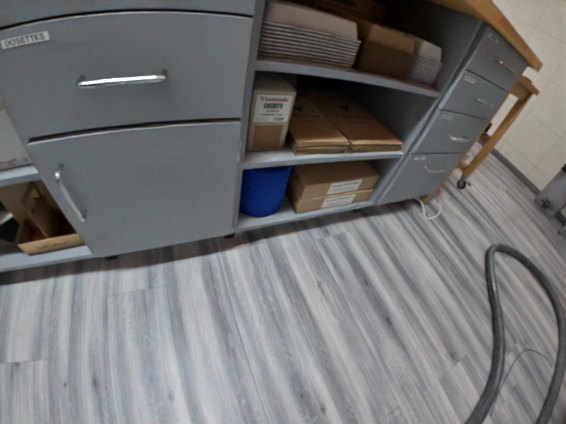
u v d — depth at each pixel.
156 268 0.721
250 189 0.698
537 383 0.609
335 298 0.778
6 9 0.160
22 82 0.234
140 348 0.553
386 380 0.611
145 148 0.409
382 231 1.043
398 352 0.677
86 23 0.229
